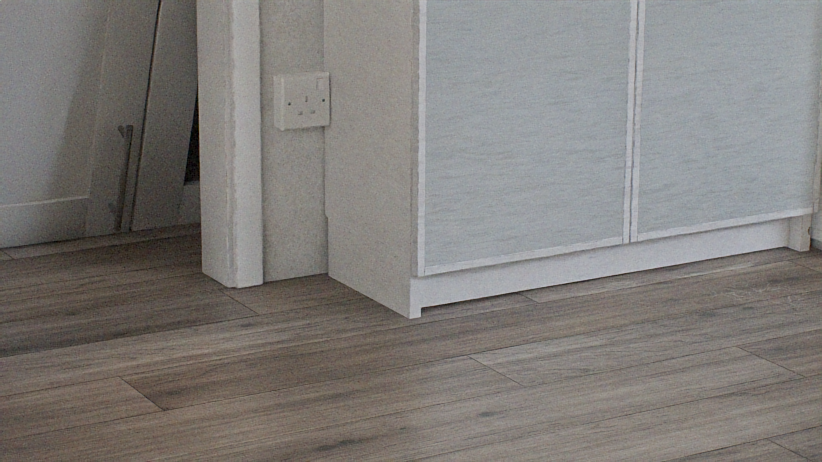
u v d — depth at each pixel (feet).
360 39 10.572
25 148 11.391
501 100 10.401
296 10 10.820
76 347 10.035
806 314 10.614
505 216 10.580
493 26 10.273
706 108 11.079
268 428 8.993
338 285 11.057
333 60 10.859
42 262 11.445
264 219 11.015
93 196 11.776
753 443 8.855
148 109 11.603
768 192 11.440
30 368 9.734
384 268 10.666
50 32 11.032
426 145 10.238
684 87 10.970
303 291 10.948
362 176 10.745
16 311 10.583
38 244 11.797
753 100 11.231
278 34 10.800
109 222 11.939
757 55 11.172
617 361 9.882
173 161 11.899
